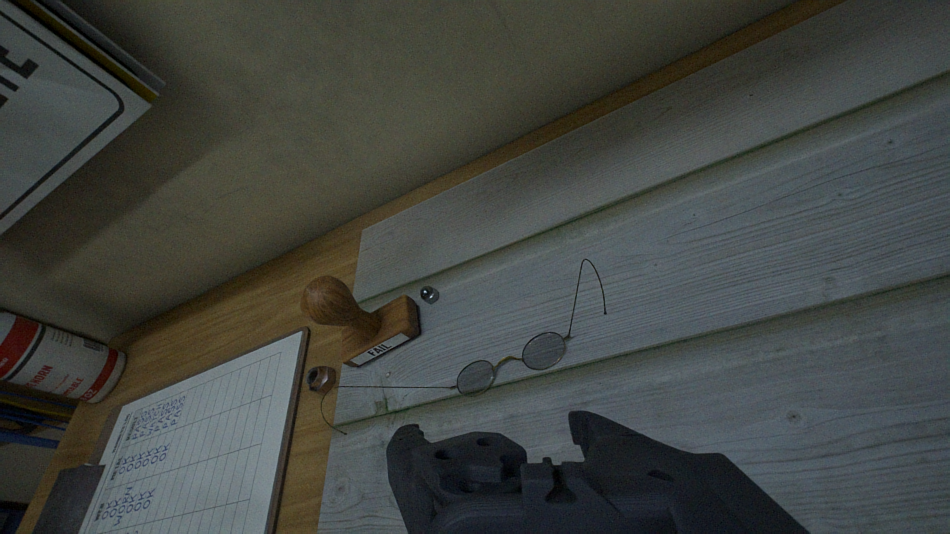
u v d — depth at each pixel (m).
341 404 0.328
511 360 0.271
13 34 0.253
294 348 0.387
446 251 0.350
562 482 0.097
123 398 0.525
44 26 0.263
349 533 0.271
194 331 0.514
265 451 0.341
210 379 0.434
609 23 0.306
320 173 0.408
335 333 0.376
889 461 0.165
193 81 0.334
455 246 0.348
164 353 0.527
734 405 0.199
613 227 0.279
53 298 0.562
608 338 0.245
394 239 0.394
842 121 0.236
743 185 0.248
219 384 0.421
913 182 0.205
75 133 0.306
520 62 0.327
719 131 0.273
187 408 0.430
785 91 0.262
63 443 0.552
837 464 0.172
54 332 0.520
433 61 0.325
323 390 0.342
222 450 0.370
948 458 0.157
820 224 0.217
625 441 0.095
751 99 0.272
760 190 0.241
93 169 0.399
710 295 0.228
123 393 0.532
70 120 0.298
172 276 0.530
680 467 0.091
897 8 0.251
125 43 0.310
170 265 0.513
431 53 0.320
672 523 0.072
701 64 0.309
